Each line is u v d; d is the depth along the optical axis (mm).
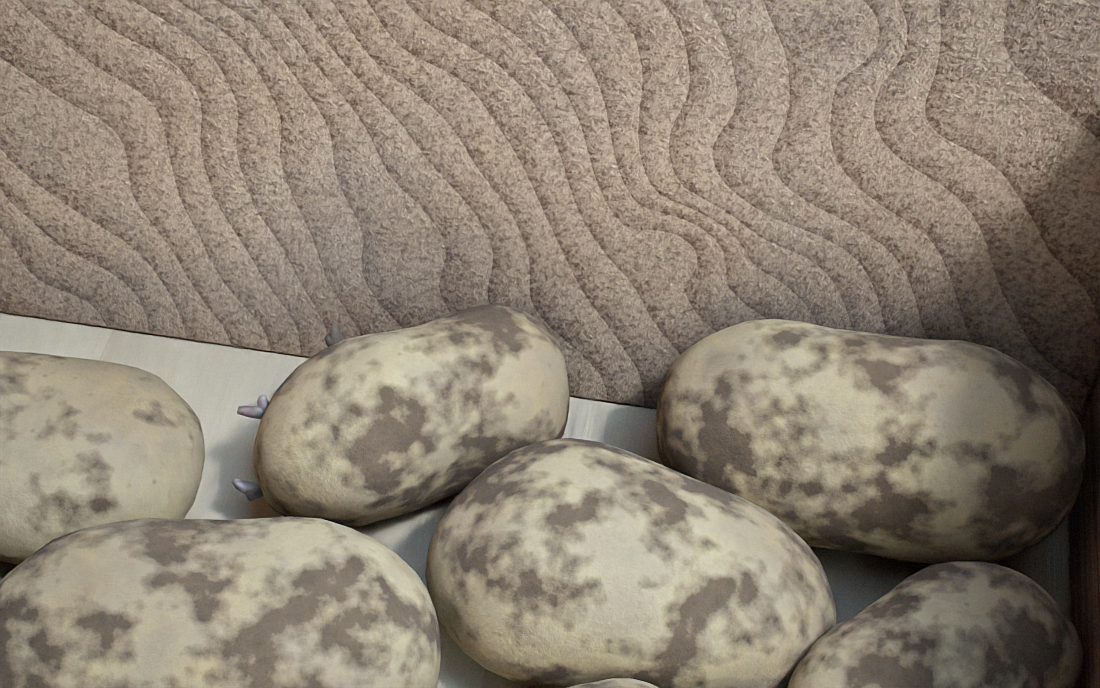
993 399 595
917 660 563
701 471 619
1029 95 573
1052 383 647
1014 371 601
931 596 578
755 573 580
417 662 562
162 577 559
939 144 589
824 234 618
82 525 602
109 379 623
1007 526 602
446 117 608
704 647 573
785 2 563
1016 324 632
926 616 572
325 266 658
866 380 598
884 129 588
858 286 631
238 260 662
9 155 645
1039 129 580
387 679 555
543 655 574
